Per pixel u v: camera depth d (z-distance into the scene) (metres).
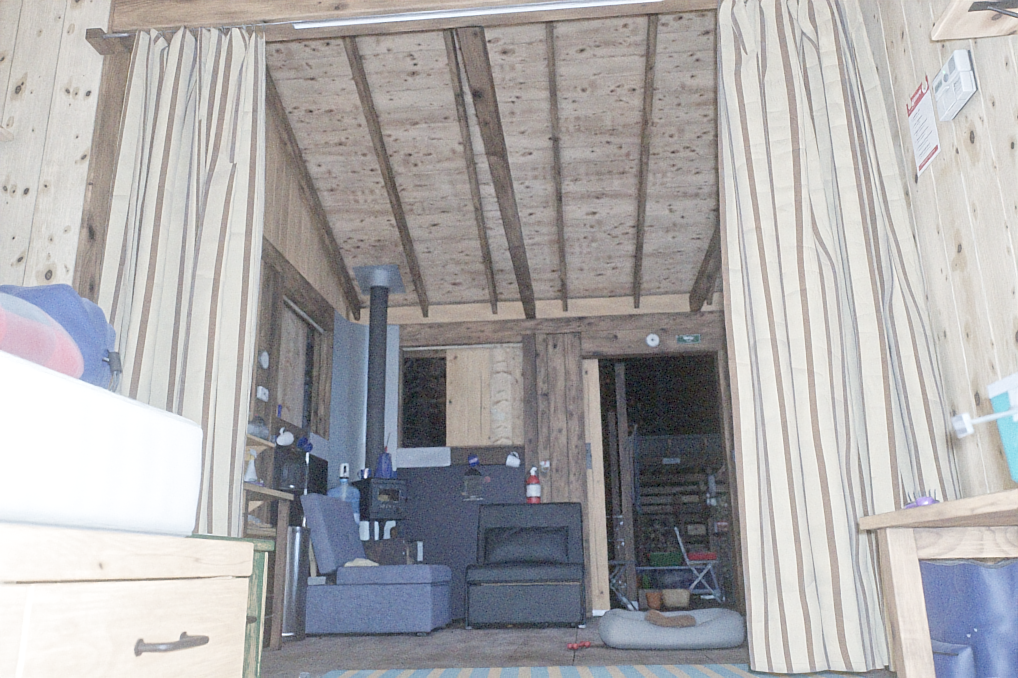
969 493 1.931
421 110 5.427
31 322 0.951
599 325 6.880
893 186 2.201
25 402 0.832
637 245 6.304
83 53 2.653
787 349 2.052
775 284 2.089
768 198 2.161
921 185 2.124
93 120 2.579
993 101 1.748
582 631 4.951
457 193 6.045
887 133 2.238
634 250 6.529
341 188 6.021
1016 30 1.562
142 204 2.415
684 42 4.977
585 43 4.993
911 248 2.141
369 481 6.128
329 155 5.761
